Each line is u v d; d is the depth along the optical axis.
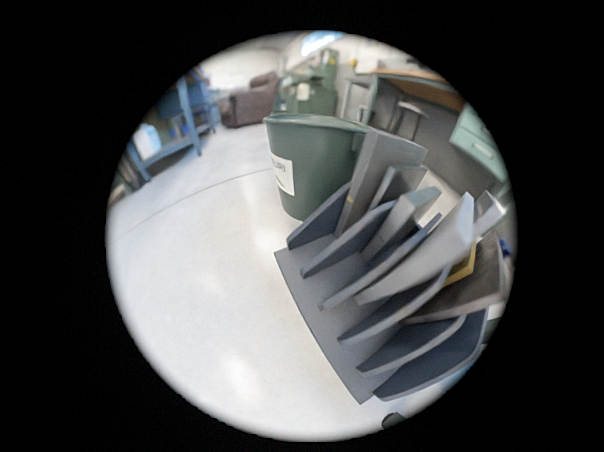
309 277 0.233
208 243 0.303
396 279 0.115
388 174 0.154
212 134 1.418
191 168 0.601
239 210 0.384
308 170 0.230
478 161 0.343
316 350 0.193
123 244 0.225
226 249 0.301
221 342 0.174
